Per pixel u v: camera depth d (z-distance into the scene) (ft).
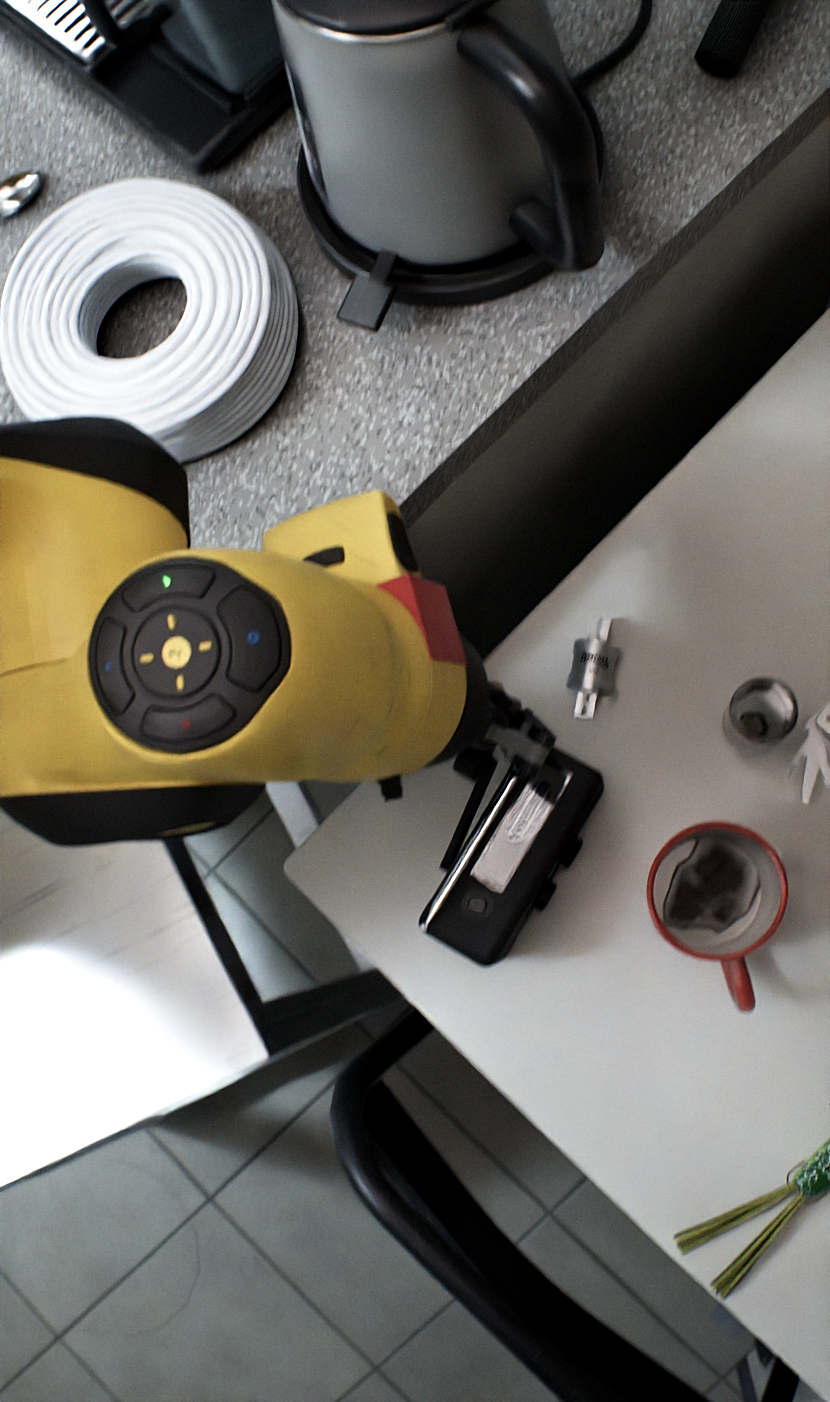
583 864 2.659
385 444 2.334
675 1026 2.570
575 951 2.630
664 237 2.322
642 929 2.616
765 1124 2.503
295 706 1.417
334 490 2.334
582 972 2.620
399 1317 4.824
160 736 1.393
